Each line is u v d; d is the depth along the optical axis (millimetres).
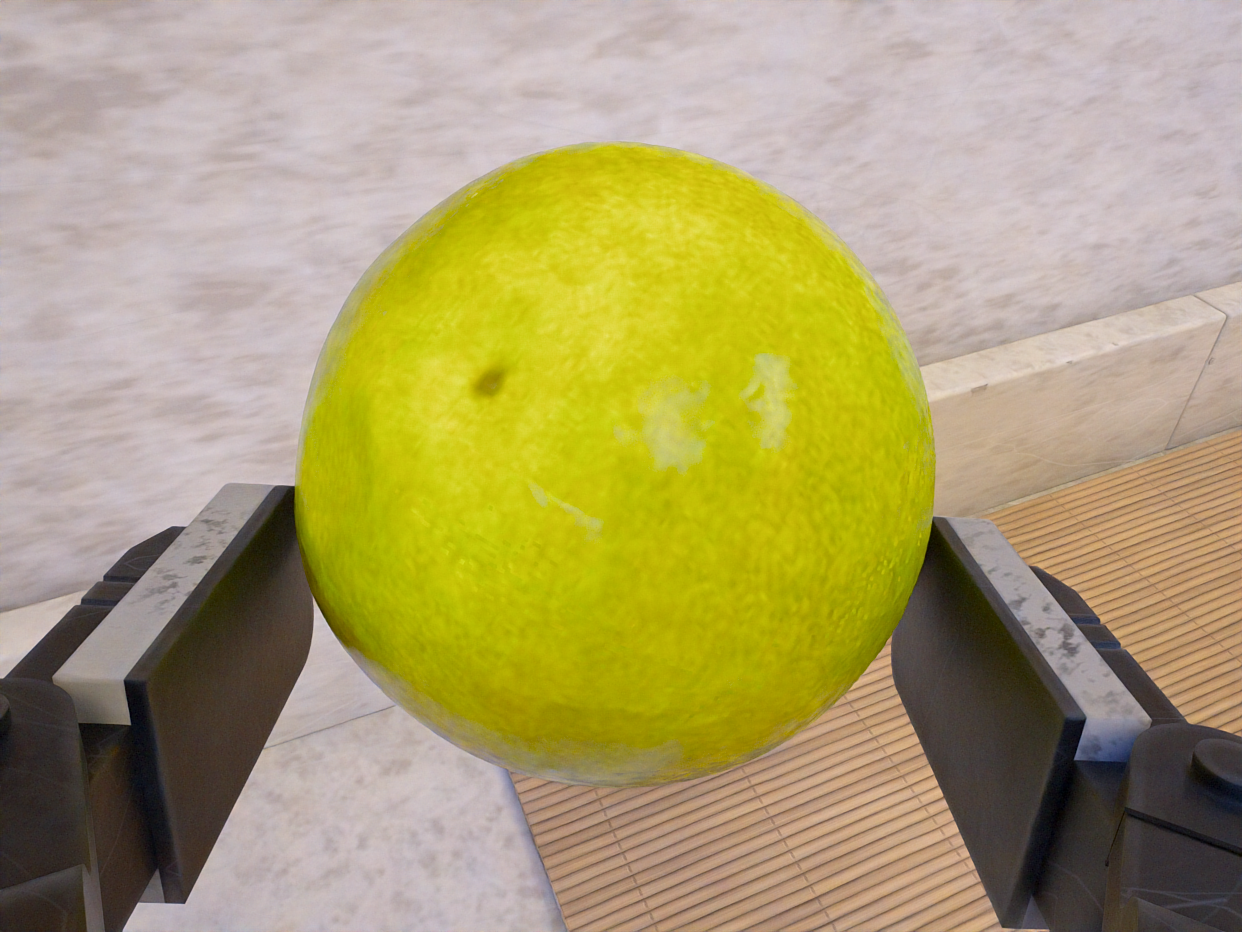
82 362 215
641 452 73
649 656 75
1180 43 290
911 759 275
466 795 270
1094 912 69
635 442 73
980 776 86
